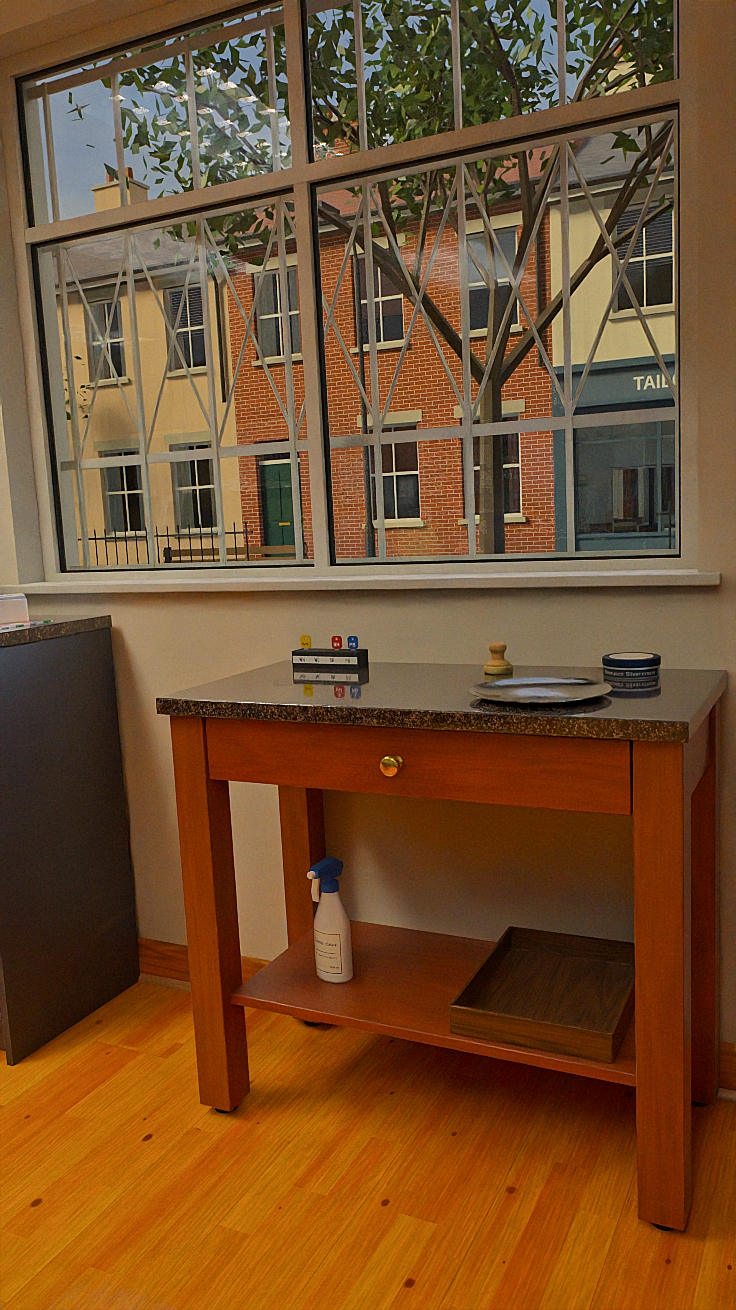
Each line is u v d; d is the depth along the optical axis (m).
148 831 2.389
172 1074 2.015
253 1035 2.153
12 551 2.445
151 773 2.357
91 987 2.283
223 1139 1.795
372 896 2.139
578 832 1.913
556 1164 1.682
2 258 2.383
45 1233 1.576
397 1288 1.429
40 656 2.120
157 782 2.353
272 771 1.694
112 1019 2.253
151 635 2.295
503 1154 1.715
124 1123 1.857
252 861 2.266
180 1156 1.752
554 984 1.796
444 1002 1.763
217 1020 1.825
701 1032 1.783
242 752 1.716
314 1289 1.435
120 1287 1.457
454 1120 1.817
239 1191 1.653
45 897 2.147
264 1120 1.845
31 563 2.487
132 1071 2.034
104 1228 1.581
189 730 1.753
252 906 2.285
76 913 2.234
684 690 1.575
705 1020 1.776
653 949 1.442
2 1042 2.137
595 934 1.930
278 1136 1.795
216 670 2.230
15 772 2.063
